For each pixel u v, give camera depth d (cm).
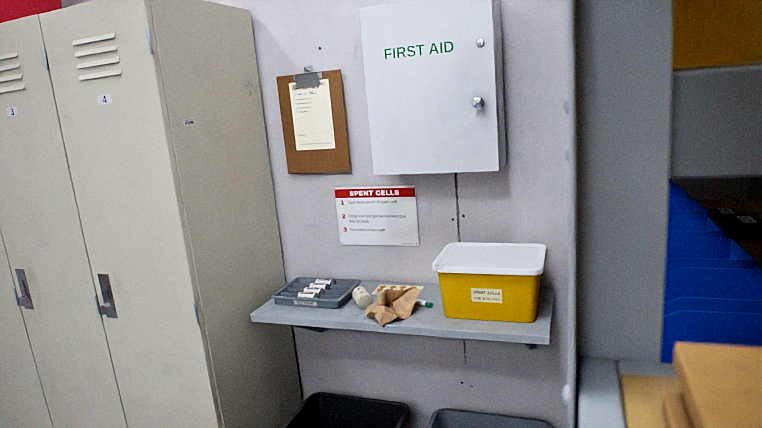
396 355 178.5
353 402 181.4
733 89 21.7
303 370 194.0
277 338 179.0
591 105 20.5
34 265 160.1
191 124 138.5
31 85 142.1
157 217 137.5
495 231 156.2
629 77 19.8
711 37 26.6
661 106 19.6
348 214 171.4
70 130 141.0
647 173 20.4
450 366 172.4
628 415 18.1
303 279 174.2
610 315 22.2
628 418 18.0
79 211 147.2
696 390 12.6
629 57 19.6
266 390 172.3
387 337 178.0
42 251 157.1
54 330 164.4
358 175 167.1
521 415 167.8
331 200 172.6
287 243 182.7
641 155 20.3
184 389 149.9
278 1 162.1
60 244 153.4
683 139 22.8
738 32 26.2
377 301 144.9
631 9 19.2
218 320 149.1
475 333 131.5
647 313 21.6
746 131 21.9
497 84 133.4
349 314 148.7
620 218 21.1
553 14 136.5
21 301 163.0
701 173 22.9
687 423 13.8
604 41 19.8
